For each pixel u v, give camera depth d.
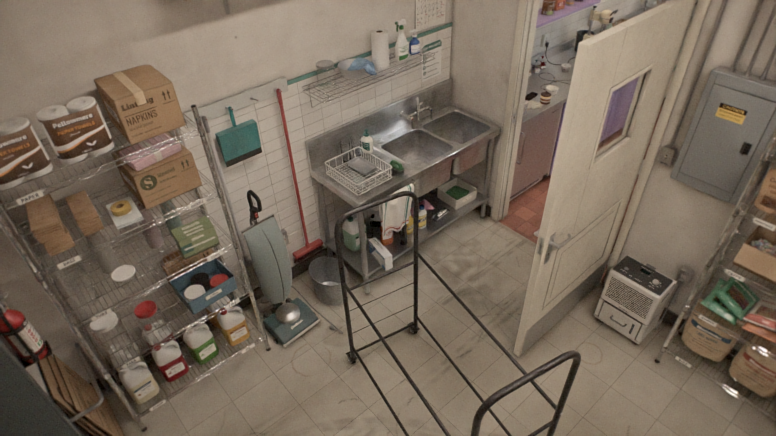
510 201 4.615
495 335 3.474
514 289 3.791
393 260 4.078
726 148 2.604
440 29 3.726
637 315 3.194
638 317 3.195
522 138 4.081
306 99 3.232
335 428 2.996
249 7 2.702
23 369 2.139
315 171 3.486
